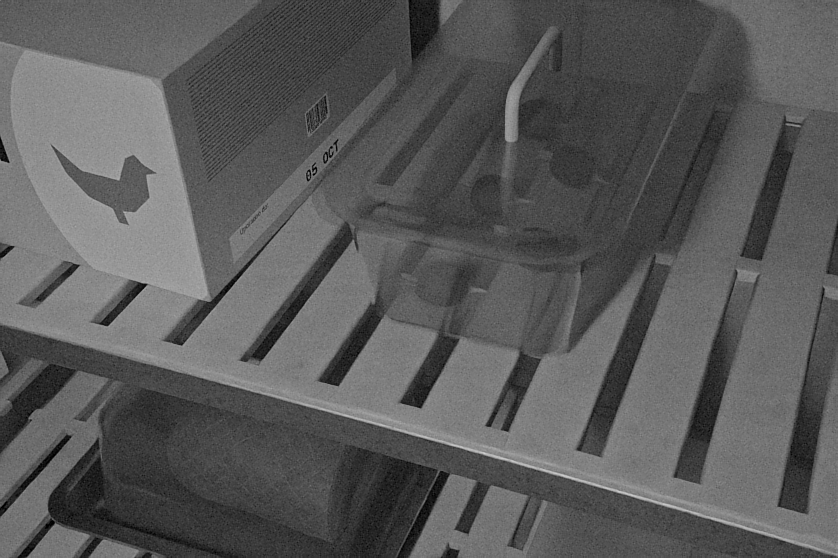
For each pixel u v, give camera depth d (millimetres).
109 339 684
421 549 1017
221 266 709
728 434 608
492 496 1061
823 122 848
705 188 787
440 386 643
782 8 849
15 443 1137
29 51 636
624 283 709
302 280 727
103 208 694
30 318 702
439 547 1018
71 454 1123
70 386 1197
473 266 728
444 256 737
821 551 557
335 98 796
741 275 720
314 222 771
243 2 676
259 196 731
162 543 984
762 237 978
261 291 715
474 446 611
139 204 677
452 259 734
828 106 883
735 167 806
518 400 1166
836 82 869
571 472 594
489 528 1032
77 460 1116
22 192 718
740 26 870
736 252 730
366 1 804
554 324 1134
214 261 699
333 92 791
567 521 1036
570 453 600
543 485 607
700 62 899
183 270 699
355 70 814
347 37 791
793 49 865
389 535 981
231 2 677
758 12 858
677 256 731
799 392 633
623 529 989
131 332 688
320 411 642
